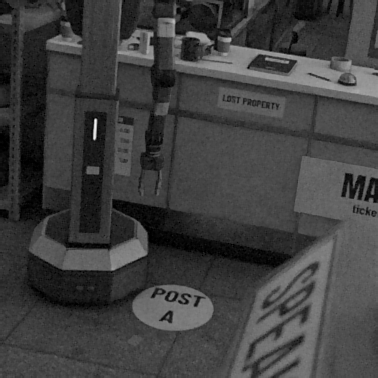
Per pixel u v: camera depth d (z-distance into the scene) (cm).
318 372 67.8
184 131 338.3
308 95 324.4
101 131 285.1
